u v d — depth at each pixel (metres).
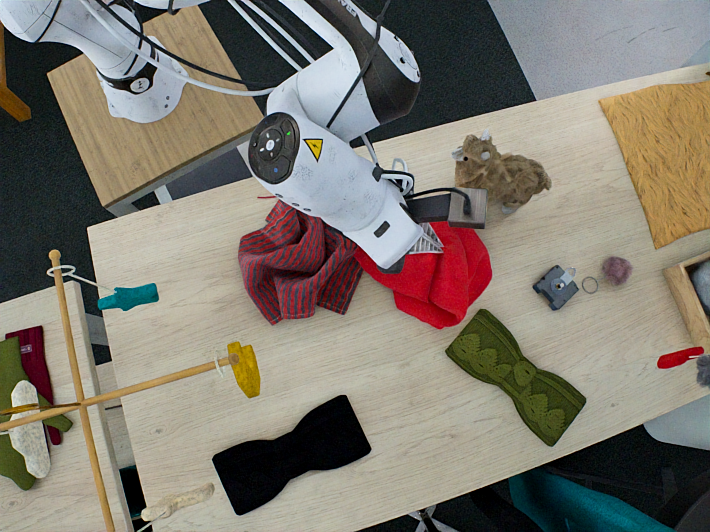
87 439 0.331
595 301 0.785
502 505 0.716
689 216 0.818
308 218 0.756
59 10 0.650
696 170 0.839
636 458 1.584
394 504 0.711
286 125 0.446
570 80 1.903
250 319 0.768
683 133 0.853
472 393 0.749
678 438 1.441
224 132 0.983
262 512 0.704
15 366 0.728
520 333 0.771
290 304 0.726
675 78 0.887
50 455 0.713
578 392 0.742
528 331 0.772
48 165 1.777
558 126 0.854
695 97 0.861
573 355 0.765
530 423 0.729
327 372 0.752
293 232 0.751
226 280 0.780
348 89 0.474
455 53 1.916
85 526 0.692
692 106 0.856
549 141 0.847
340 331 0.766
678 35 1.978
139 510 1.132
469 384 0.752
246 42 1.909
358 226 0.543
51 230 1.721
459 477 0.721
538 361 0.762
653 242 0.810
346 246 0.744
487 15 1.964
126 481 1.332
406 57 0.475
